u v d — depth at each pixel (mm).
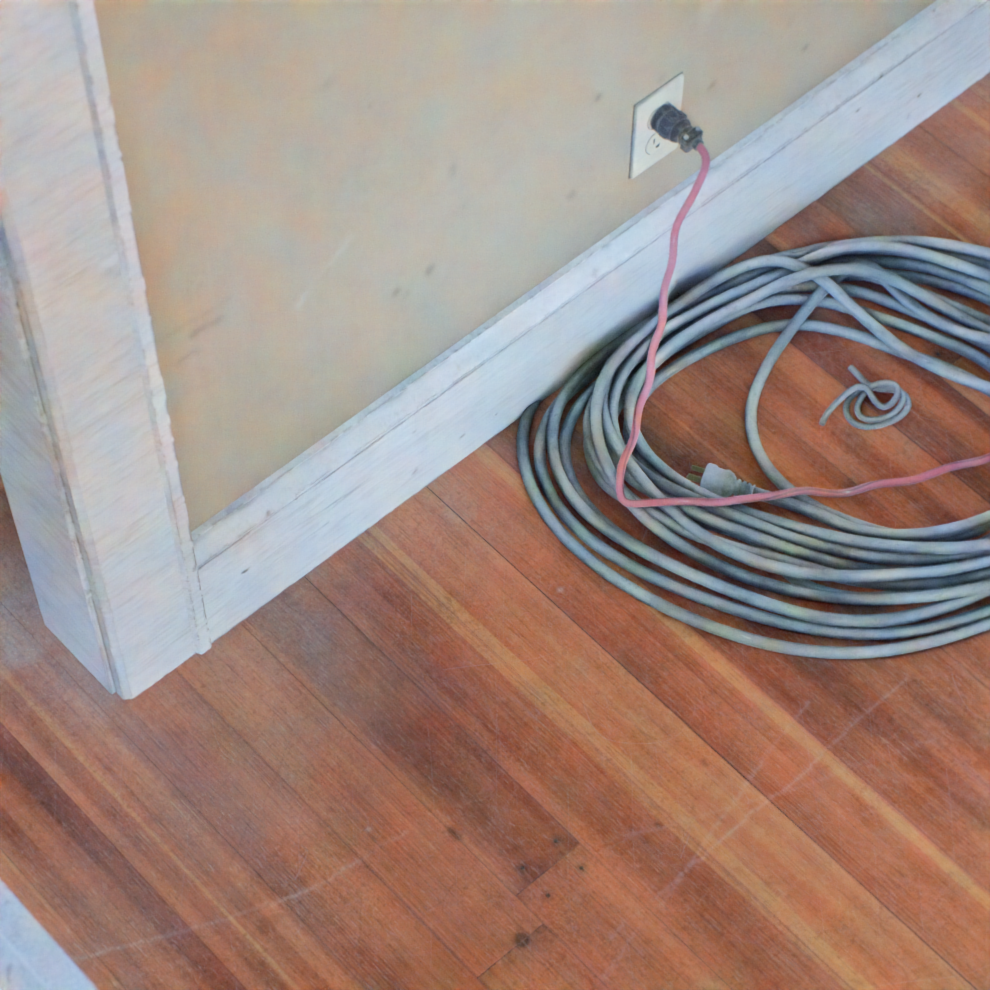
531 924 2559
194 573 2609
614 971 2529
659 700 2692
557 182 2640
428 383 2705
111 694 2715
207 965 2545
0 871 2607
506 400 2843
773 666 2710
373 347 2606
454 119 2424
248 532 2640
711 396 2902
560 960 2537
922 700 2683
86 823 2633
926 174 3069
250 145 2225
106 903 2584
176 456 2433
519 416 2892
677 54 2635
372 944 2552
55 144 2009
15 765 2672
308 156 2297
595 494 2834
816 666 2709
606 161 2682
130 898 2586
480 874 2590
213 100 2145
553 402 2888
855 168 3071
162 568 2569
